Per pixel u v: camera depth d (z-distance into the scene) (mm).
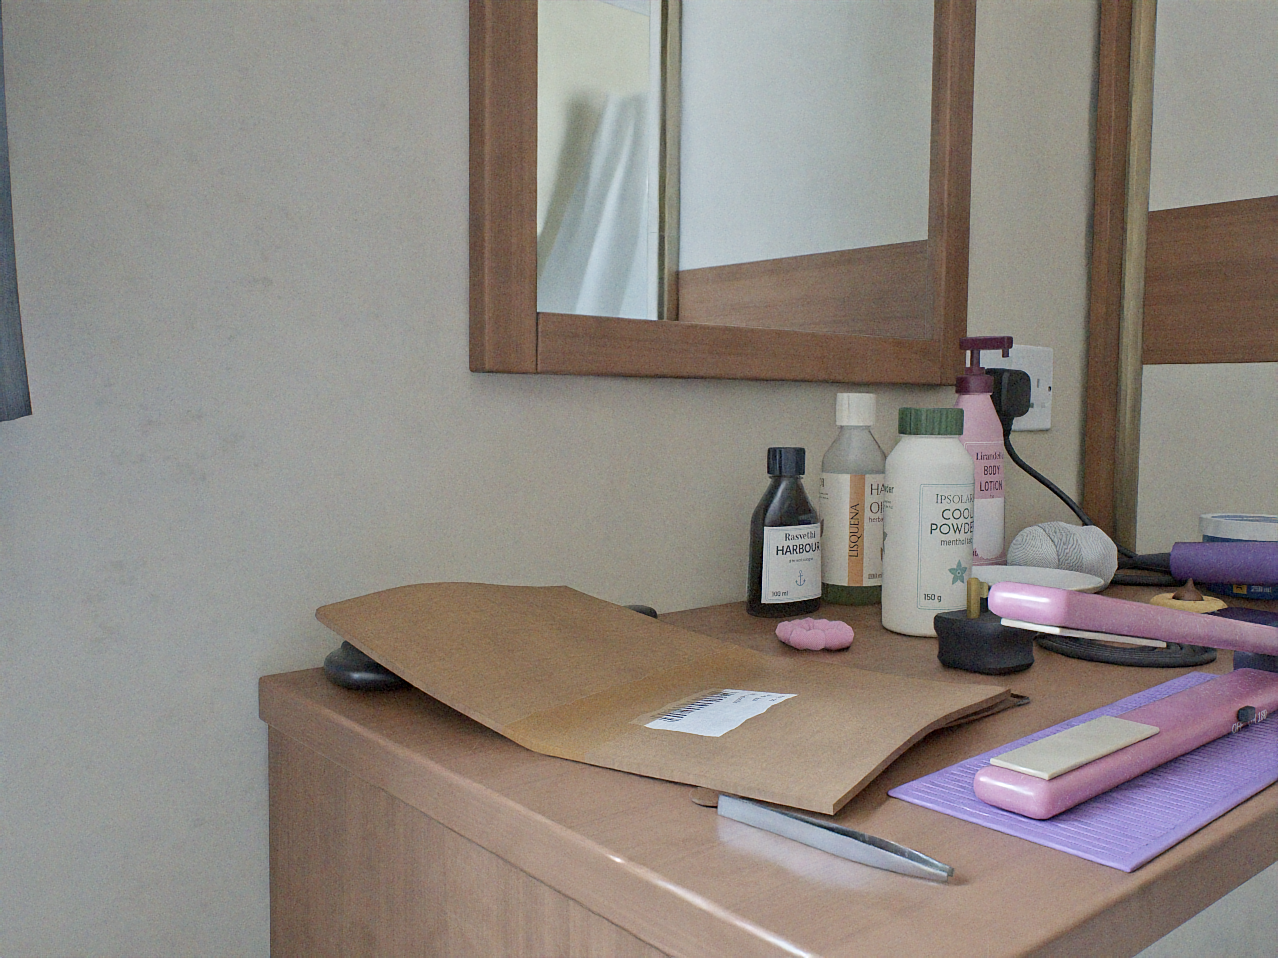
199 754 601
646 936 360
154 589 581
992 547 939
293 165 618
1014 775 407
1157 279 1156
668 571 818
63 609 554
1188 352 1134
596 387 765
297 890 586
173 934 598
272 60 607
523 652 575
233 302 600
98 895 572
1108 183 1158
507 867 430
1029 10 1090
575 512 759
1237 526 881
